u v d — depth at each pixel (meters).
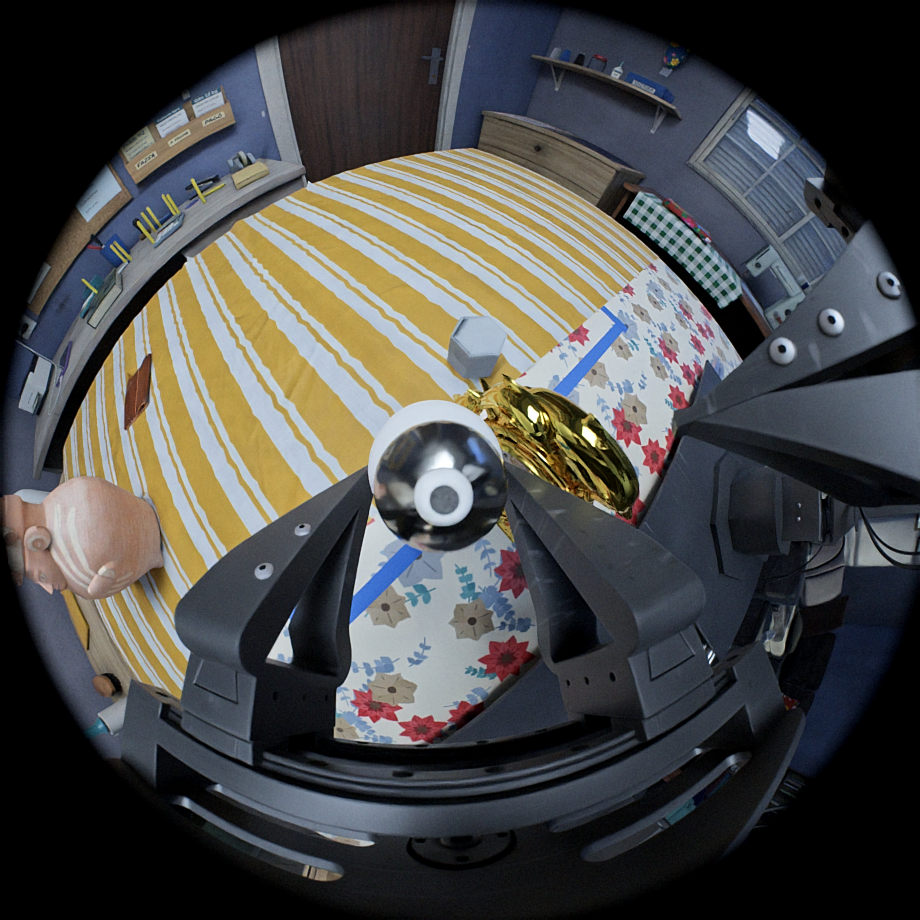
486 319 0.213
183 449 0.179
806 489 0.135
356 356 0.231
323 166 0.480
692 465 0.240
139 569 0.110
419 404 0.070
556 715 0.165
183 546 0.162
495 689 0.196
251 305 0.221
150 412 0.171
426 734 0.174
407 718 0.176
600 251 0.346
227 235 0.232
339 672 0.052
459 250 0.282
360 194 0.289
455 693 0.190
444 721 0.181
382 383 0.231
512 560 0.223
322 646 0.054
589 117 0.420
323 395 0.220
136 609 0.118
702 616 0.210
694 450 0.245
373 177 0.308
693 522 0.226
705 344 0.361
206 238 0.235
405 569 0.207
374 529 0.209
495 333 0.211
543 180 0.401
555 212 0.356
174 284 0.199
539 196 0.366
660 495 0.222
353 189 0.291
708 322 0.390
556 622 0.061
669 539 0.216
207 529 0.174
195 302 0.205
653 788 0.704
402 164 0.334
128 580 0.091
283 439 0.206
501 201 0.334
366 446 0.219
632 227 0.840
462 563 0.216
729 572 0.219
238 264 0.227
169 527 0.158
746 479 0.218
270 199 0.282
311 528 0.052
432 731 0.176
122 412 0.155
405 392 0.230
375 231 0.270
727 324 0.809
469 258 0.281
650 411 0.284
